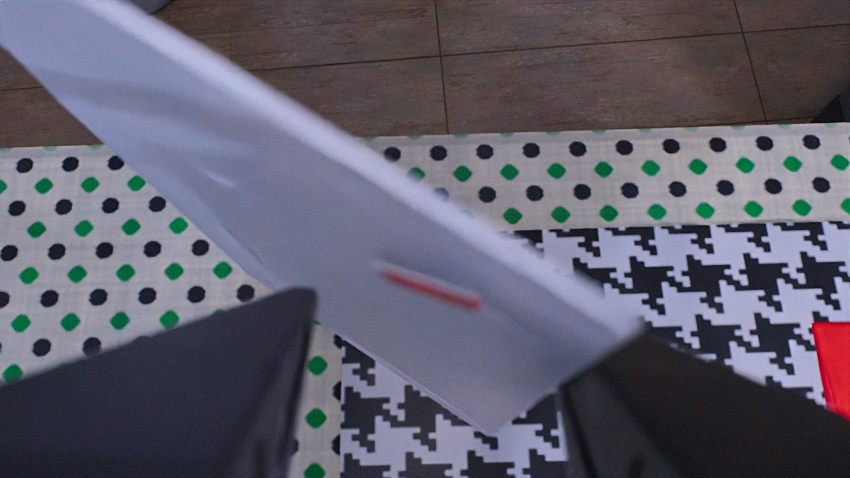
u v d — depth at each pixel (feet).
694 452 0.196
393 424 0.897
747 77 3.833
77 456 0.170
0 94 3.896
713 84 3.823
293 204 0.294
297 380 0.311
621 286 0.950
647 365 0.270
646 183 1.009
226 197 0.412
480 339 0.301
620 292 0.947
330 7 4.039
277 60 3.930
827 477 0.186
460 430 0.893
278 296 0.336
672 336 0.926
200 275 0.978
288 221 0.335
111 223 1.006
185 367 0.234
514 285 0.194
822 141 1.025
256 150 0.243
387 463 0.881
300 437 0.904
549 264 0.182
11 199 1.022
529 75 3.865
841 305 0.935
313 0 4.057
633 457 0.223
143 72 0.244
